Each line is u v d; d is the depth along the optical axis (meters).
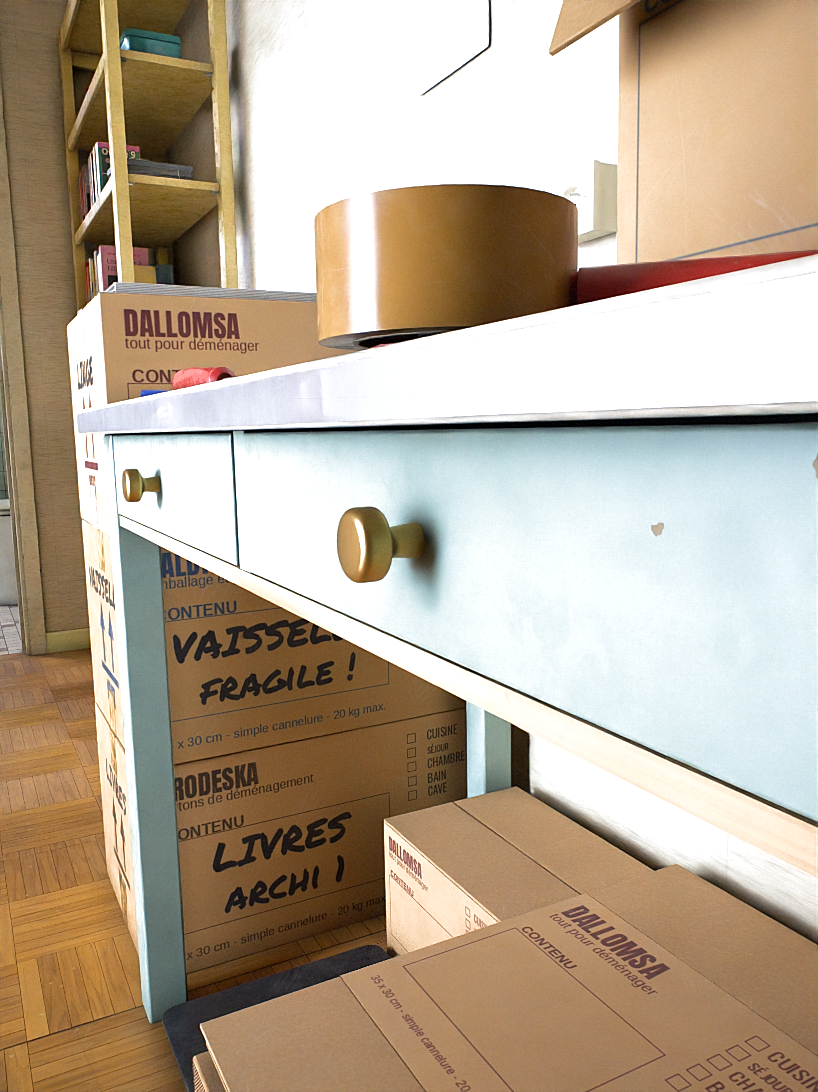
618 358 0.199
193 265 2.791
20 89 2.743
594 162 1.033
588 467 0.256
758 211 0.426
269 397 0.414
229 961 1.217
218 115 2.217
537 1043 0.721
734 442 0.207
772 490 0.199
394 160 1.547
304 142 1.902
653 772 0.245
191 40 2.602
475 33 1.282
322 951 1.235
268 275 2.176
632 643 0.245
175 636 1.124
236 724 1.177
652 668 0.239
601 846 1.107
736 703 0.213
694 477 0.219
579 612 0.265
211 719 1.160
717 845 1.000
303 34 1.858
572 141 1.121
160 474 0.778
